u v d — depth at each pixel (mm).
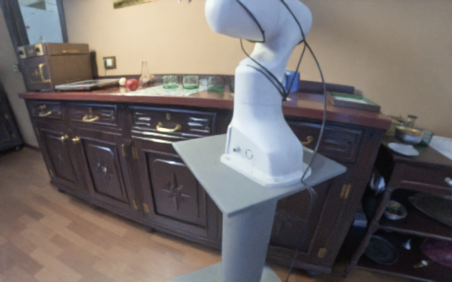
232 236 585
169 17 1168
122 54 1377
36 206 1409
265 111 440
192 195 1011
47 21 2238
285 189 398
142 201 1161
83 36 1428
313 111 652
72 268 975
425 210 863
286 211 871
